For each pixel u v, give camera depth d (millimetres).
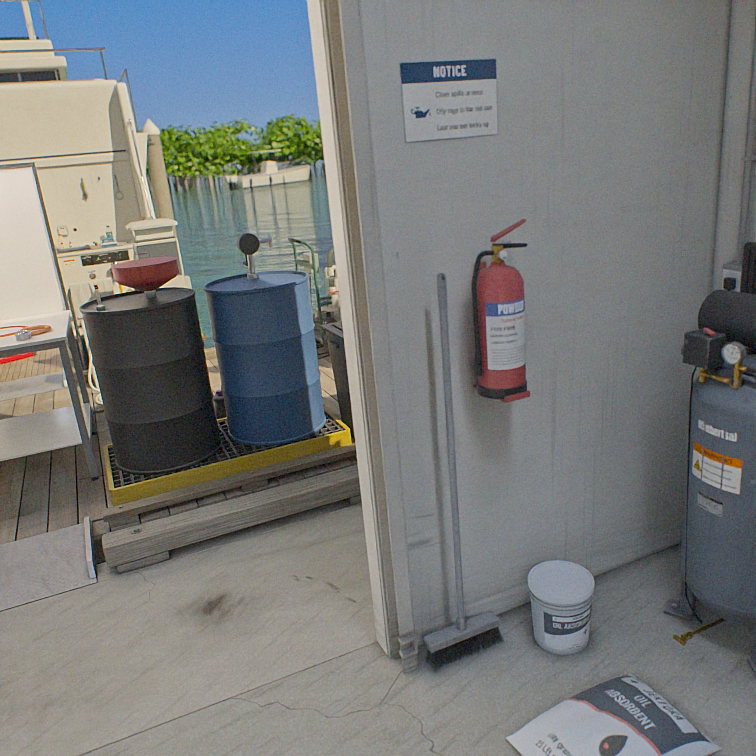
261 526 3221
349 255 1872
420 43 1799
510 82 1936
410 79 1811
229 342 3609
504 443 2269
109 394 3445
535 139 2017
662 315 2413
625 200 2213
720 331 2030
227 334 3603
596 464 2471
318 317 6052
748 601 2043
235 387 3702
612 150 2141
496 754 1908
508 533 2381
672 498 2692
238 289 3614
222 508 3110
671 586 2534
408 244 1936
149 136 11976
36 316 4228
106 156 7672
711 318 2045
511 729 1985
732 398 1914
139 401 3405
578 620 2200
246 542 3096
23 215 4112
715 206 2382
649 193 2246
